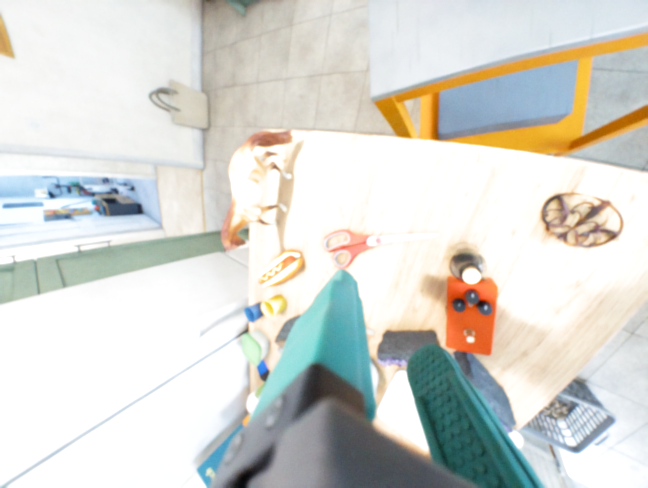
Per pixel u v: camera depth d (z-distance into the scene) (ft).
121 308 1.893
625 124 1.246
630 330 2.429
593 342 0.707
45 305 1.681
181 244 4.152
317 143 1.133
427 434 0.242
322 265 1.352
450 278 0.897
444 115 2.220
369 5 0.843
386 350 1.001
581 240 0.663
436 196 0.886
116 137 4.743
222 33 4.925
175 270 2.730
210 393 2.013
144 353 1.529
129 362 1.431
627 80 1.911
